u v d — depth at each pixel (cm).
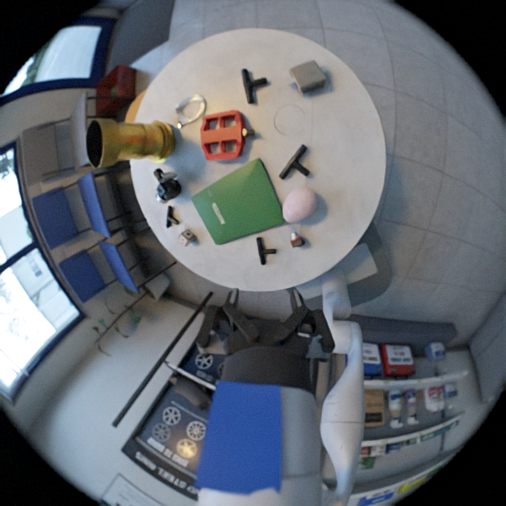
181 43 44.4
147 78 61.6
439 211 49.2
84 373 80.5
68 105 46.6
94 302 111.8
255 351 10.2
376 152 20.9
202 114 27.3
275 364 9.1
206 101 25.8
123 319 143.1
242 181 32.0
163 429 62.9
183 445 55.7
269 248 39.5
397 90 32.0
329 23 21.9
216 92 24.2
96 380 79.7
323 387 89.9
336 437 14.9
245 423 5.5
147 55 50.2
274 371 8.6
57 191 61.1
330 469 35.6
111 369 93.1
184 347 123.4
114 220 119.3
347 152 23.1
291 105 22.1
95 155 21.7
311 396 7.7
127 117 43.9
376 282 54.6
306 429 5.3
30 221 53.1
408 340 78.6
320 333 14.2
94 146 20.5
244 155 30.1
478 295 46.4
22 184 37.5
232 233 39.7
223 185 33.9
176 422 69.2
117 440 44.2
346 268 55.9
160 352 116.7
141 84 64.7
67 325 86.8
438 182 43.5
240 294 132.4
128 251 139.6
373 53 25.2
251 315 142.8
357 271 54.7
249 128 26.8
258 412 6.1
